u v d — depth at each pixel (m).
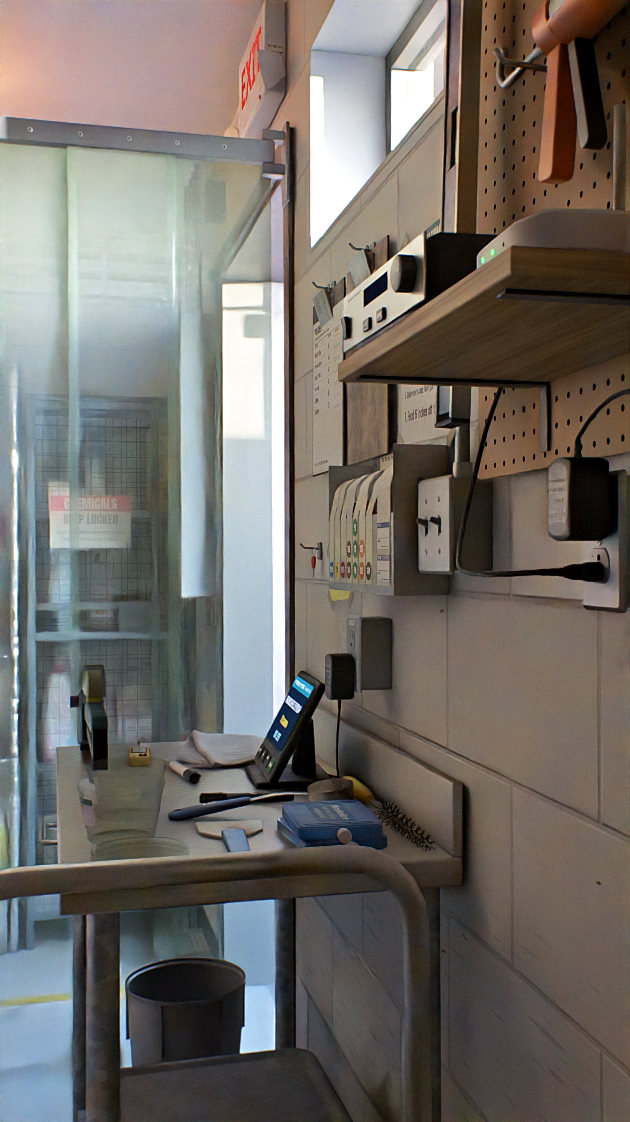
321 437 2.024
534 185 1.116
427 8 1.953
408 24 2.056
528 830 1.185
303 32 2.222
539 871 1.159
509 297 0.716
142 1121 1.590
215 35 2.587
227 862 1.194
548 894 1.138
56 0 2.428
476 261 0.859
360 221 1.819
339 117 2.173
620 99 0.948
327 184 2.168
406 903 1.239
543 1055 1.153
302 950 2.259
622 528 0.883
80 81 2.834
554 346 0.901
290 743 1.734
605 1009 1.023
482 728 1.310
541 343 0.888
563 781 1.103
